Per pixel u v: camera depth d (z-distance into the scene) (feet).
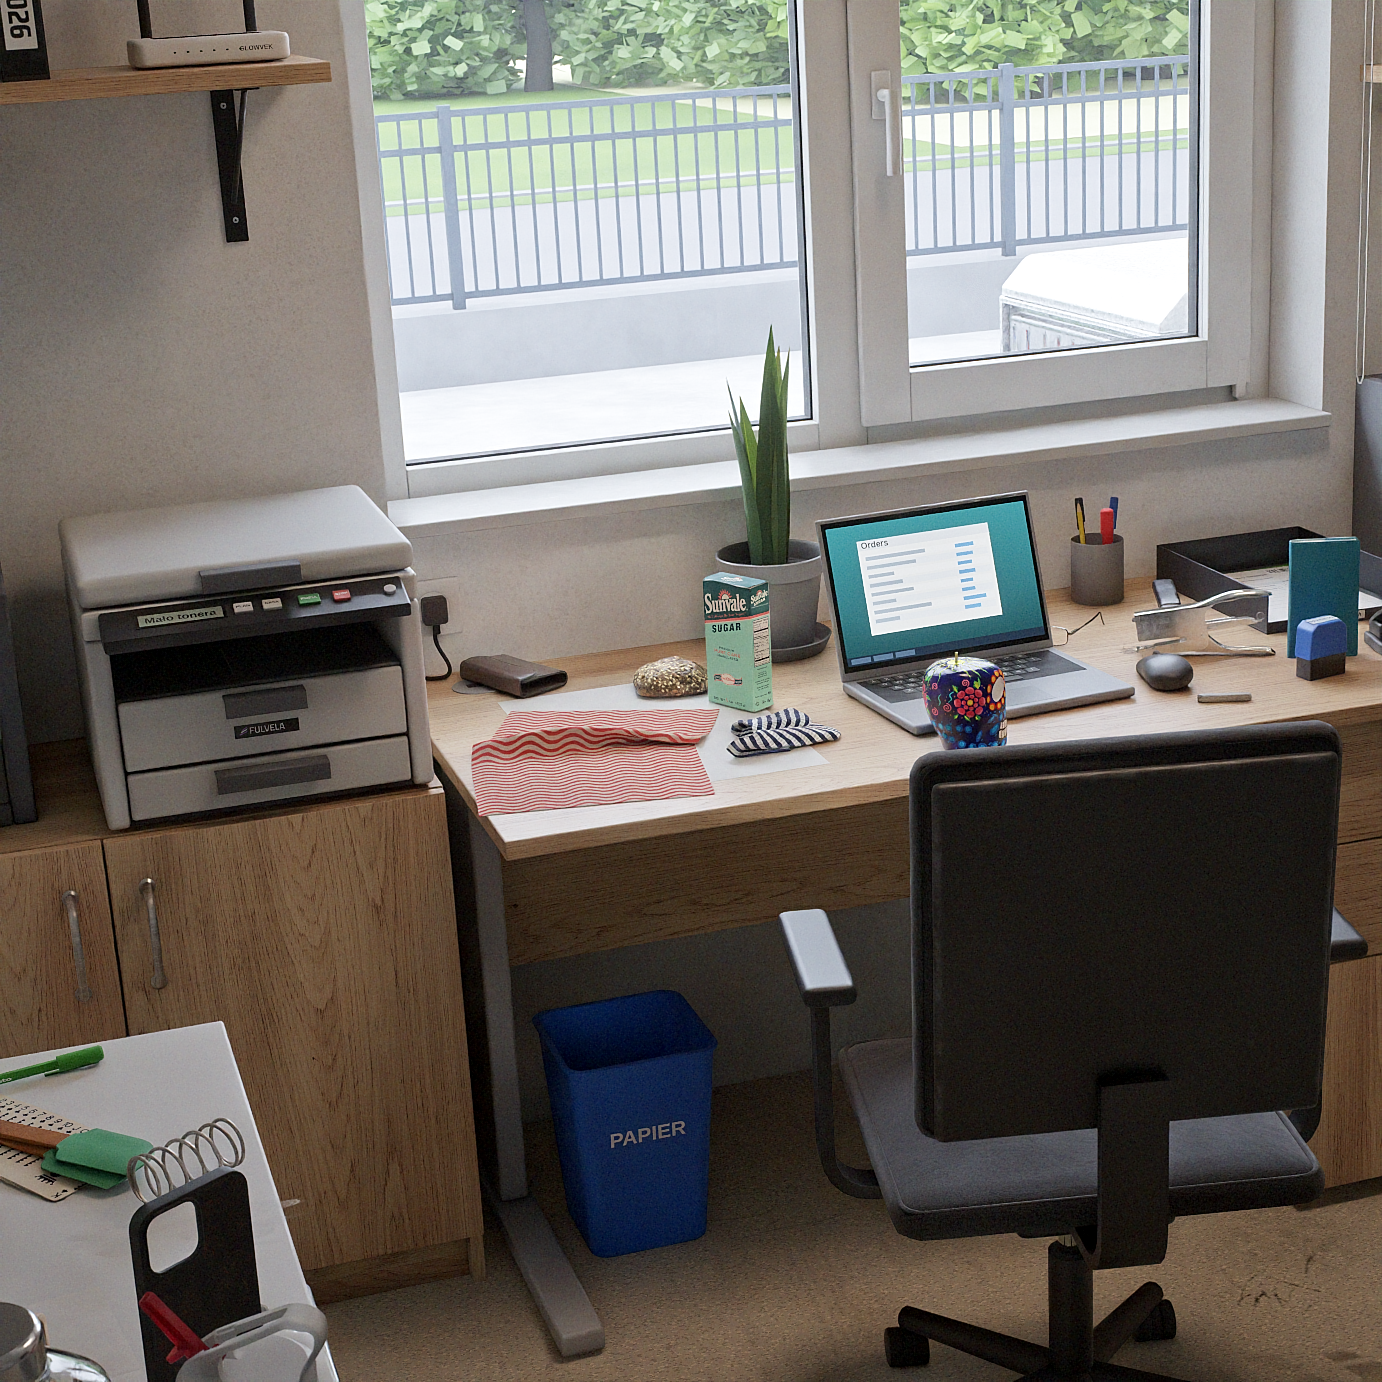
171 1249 5.649
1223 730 7.820
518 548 11.591
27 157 10.457
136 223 10.666
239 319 10.910
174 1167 6.032
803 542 11.771
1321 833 7.842
